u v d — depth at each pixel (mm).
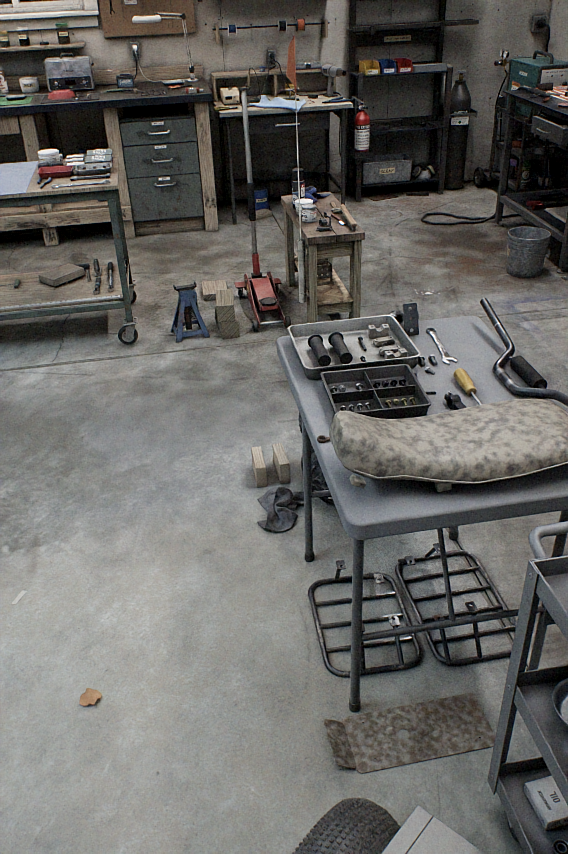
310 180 5519
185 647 2166
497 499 1503
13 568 2470
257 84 5497
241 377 3507
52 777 1839
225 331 3832
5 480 2885
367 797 1767
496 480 1487
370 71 5336
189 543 2543
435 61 5588
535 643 1959
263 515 2654
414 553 2462
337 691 2020
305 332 2140
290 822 1723
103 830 1723
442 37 5500
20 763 1874
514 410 1599
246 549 2507
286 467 2769
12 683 2080
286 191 5944
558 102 4402
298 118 5136
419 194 5870
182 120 4907
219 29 5191
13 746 1914
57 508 2728
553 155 5318
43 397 3416
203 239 5184
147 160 4999
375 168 5700
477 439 1522
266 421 3176
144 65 5303
